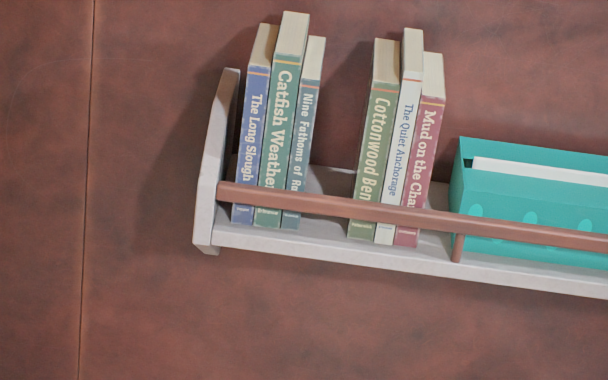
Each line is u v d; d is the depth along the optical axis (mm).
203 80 1353
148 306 1503
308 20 1247
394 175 1220
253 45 1217
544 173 1272
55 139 1401
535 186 1255
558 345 1488
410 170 1217
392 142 1203
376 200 1238
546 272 1249
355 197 1238
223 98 1274
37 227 1460
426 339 1497
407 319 1485
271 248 1249
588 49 1304
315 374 1535
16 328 1533
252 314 1498
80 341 1536
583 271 1259
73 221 1452
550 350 1492
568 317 1467
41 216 1452
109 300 1503
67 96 1374
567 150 1362
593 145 1357
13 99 1381
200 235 1246
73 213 1447
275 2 1303
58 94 1374
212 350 1528
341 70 1335
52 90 1372
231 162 1371
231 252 1457
